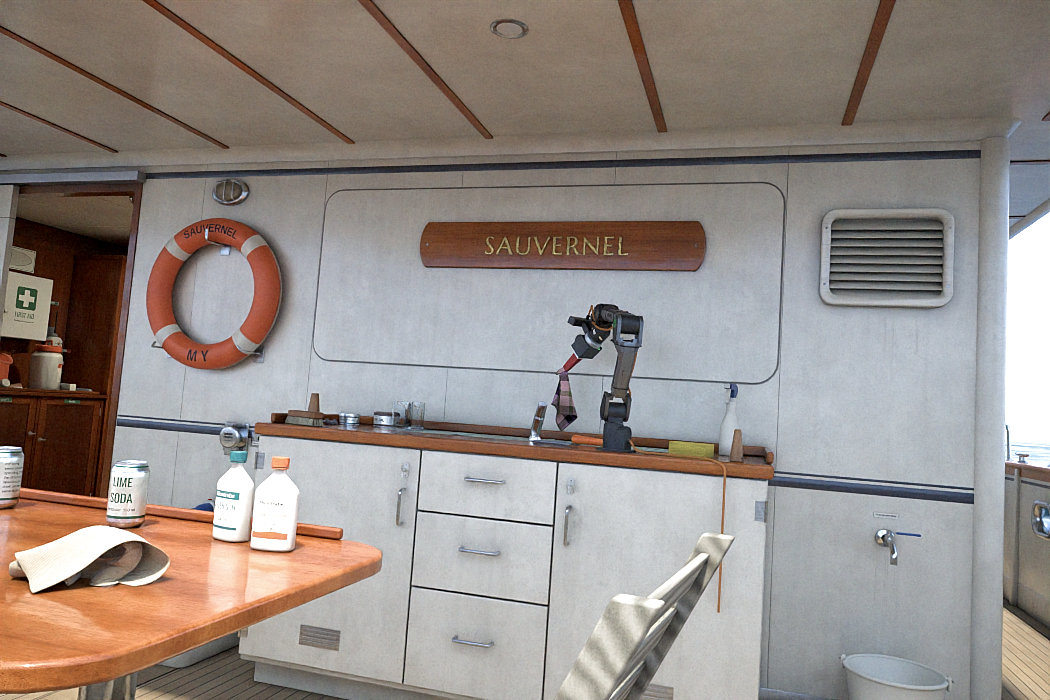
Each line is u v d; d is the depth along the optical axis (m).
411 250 3.143
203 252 3.445
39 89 2.876
